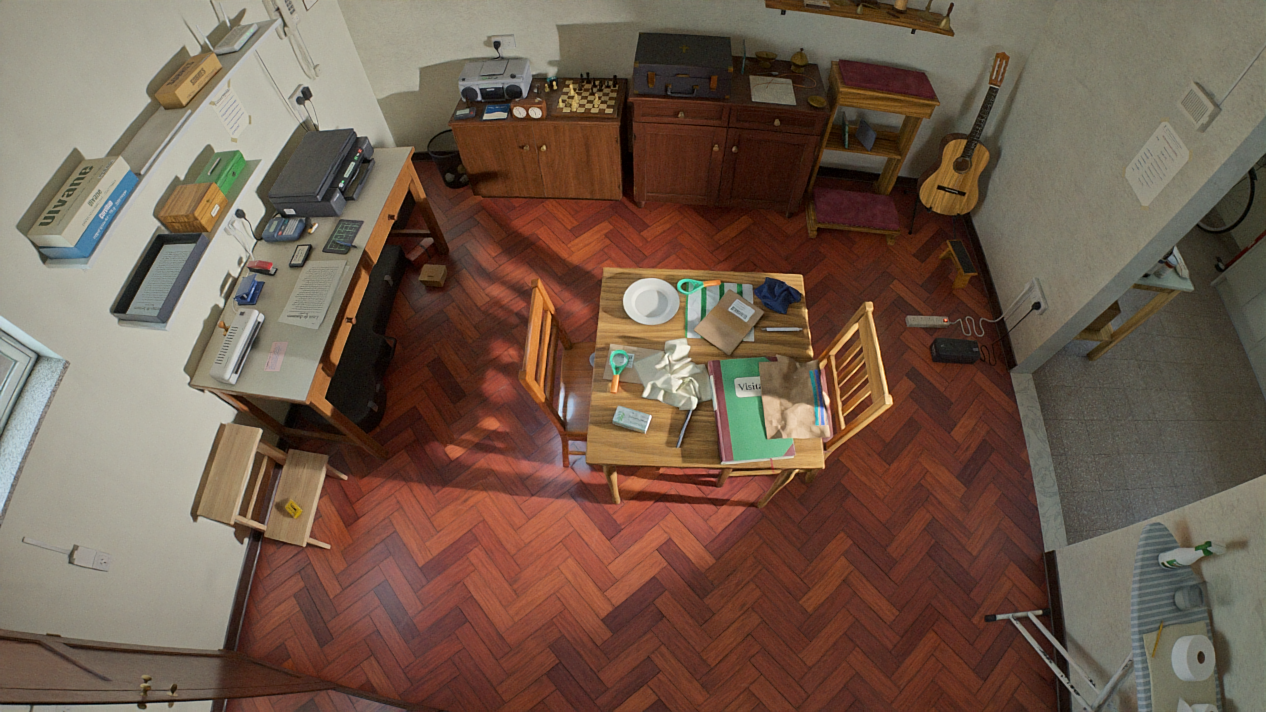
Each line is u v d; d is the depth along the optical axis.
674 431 1.629
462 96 2.624
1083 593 1.743
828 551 2.120
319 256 1.993
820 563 2.095
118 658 1.055
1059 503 2.165
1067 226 2.083
